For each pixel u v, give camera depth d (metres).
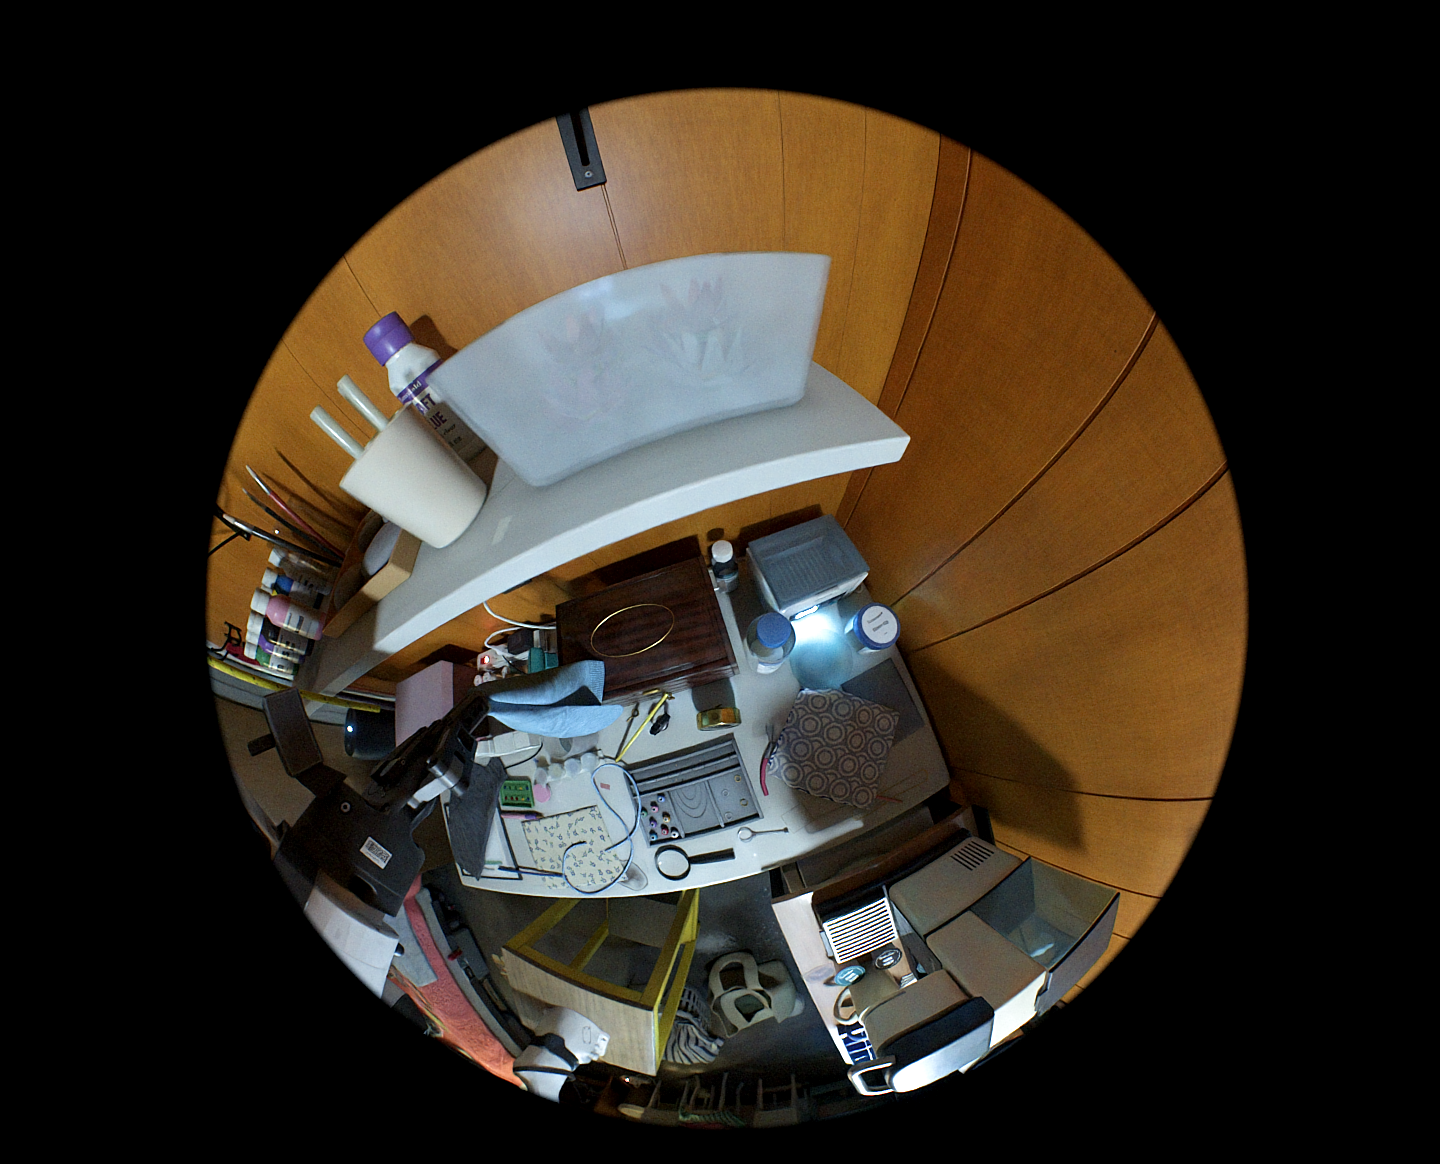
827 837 0.354
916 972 0.154
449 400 0.106
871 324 0.191
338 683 0.097
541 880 0.338
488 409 0.166
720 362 0.105
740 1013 0.430
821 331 0.198
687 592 0.365
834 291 0.157
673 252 0.109
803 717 0.429
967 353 0.147
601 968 0.643
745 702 0.454
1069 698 0.153
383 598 0.108
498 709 0.187
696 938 0.669
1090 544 0.114
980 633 0.274
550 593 0.465
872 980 0.163
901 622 0.449
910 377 0.230
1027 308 0.067
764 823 0.375
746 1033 0.431
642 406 0.135
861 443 0.107
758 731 0.434
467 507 0.107
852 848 0.372
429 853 0.693
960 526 0.261
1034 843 0.172
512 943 0.269
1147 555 0.063
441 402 0.102
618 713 0.369
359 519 0.155
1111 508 0.086
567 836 0.377
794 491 0.443
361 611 0.104
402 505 0.075
